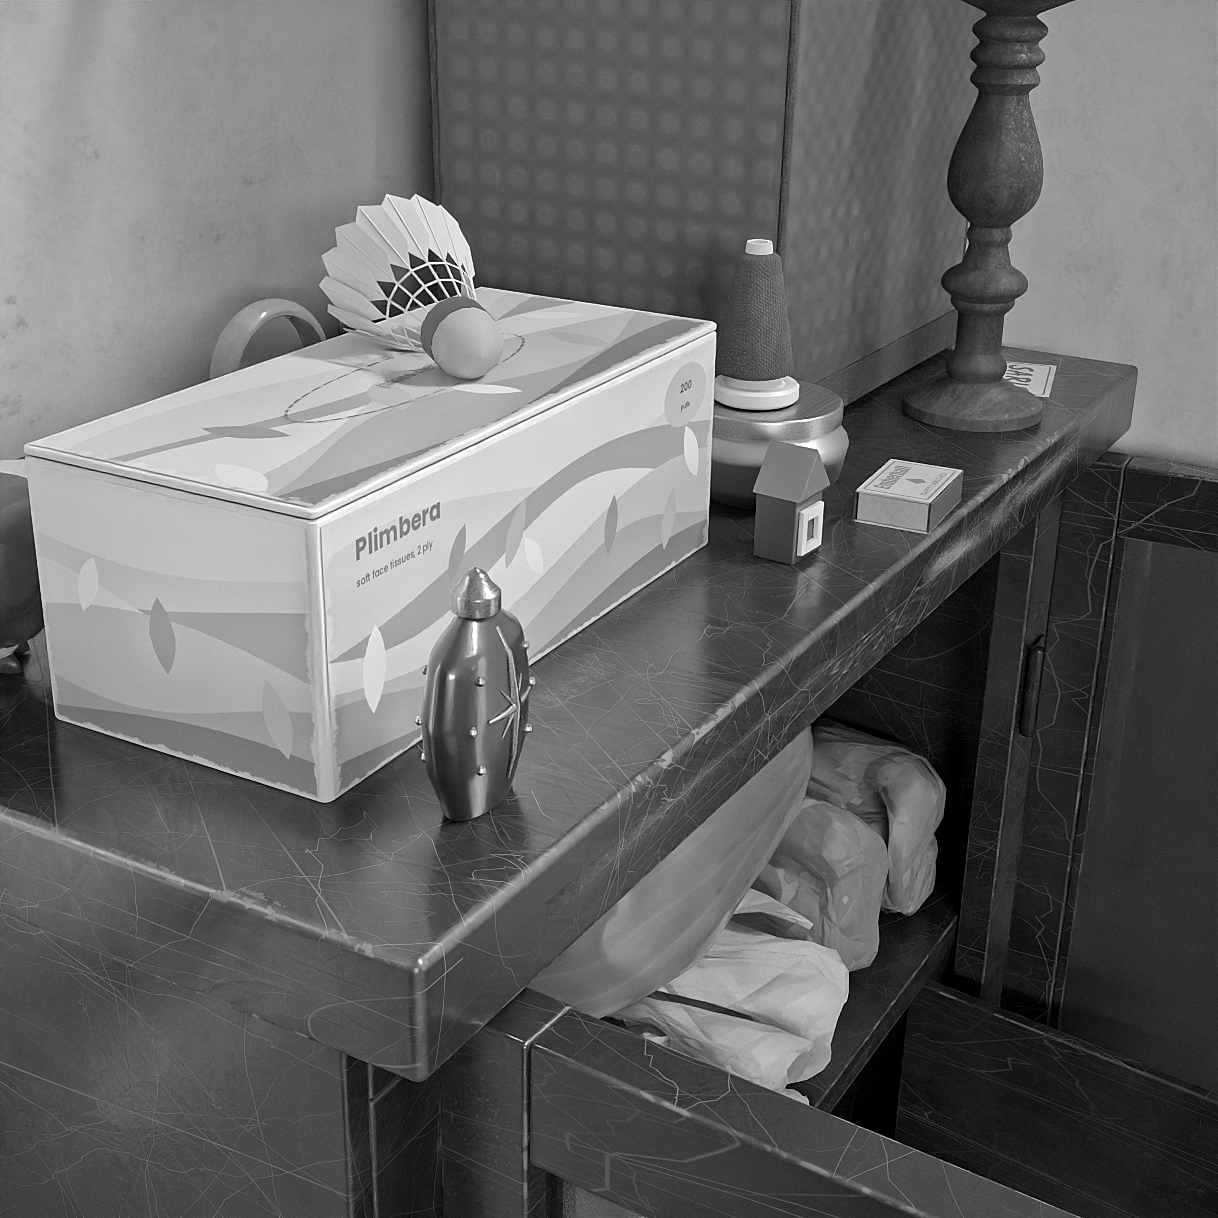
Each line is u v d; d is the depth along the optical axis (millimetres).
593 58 893
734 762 657
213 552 557
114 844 547
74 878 556
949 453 918
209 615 567
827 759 1197
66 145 887
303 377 663
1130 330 1160
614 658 678
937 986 1172
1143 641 1227
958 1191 477
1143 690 1239
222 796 575
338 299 696
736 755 657
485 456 610
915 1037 1190
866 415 977
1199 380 1149
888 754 1180
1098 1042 1352
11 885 574
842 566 770
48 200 885
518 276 961
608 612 719
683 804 625
